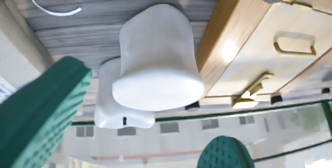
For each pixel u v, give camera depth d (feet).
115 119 0.740
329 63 0.957
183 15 0.548
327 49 0.645
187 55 0.491
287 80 0.885
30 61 0.514
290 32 0.543
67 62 0.177
